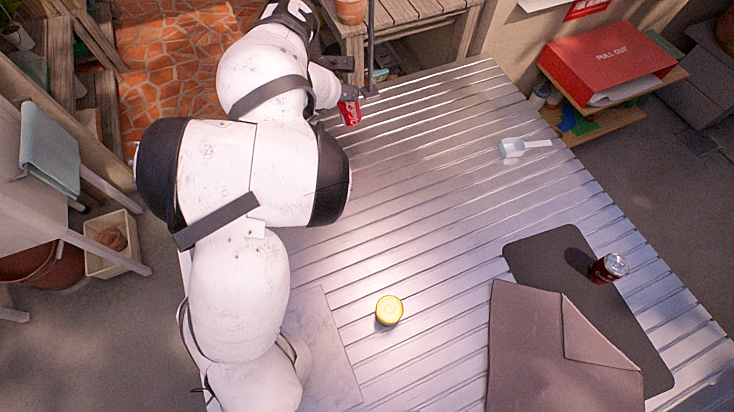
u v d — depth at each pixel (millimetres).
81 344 1493
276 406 469
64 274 1530
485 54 1408
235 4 2674
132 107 2144
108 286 1615
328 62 769
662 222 1865
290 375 508
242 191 324
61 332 1513
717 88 2002
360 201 1066
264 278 328
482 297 936
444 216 1050
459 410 818
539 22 1483
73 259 1564
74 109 1530
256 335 373
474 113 1251
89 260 1577
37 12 1843
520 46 1567
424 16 1267
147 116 2114
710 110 2070
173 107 2154
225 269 315
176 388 1425
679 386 845
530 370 840
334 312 918
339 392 809
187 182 312
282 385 487
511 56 1601
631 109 1986
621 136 2148
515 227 1039
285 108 369
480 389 830
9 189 988
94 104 1990
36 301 1573
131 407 1388
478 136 1201
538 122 1241
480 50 1485
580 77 1520
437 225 1035
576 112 1957
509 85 1326
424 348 871
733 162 2076
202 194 317
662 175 2015
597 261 933
